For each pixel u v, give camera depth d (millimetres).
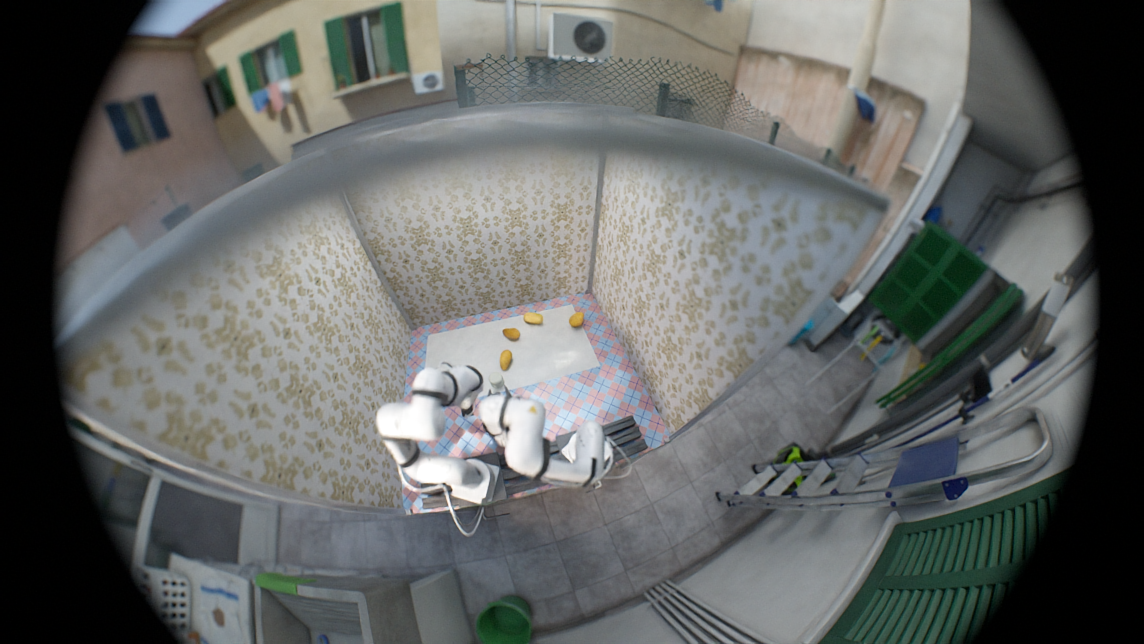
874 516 381
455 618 616
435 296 1141
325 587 300
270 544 541
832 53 1382
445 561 926
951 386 415
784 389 1848
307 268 478
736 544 952
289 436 302
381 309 910
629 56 2436
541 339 1219
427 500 617
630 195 828
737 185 418
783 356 2133
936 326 1057
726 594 555
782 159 72
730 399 1819
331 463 396
